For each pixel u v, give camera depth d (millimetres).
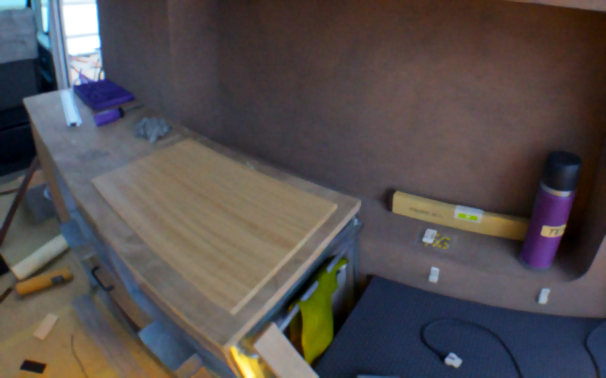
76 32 5410
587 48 600
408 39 714
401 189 757
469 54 676
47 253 672
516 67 648
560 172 519
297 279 407
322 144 816
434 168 724
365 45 747
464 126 693
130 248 330
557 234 528
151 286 283
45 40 1663
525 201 664
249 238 431
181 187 510
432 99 710
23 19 1176
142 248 342
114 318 635
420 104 720
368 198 782
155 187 484
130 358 496
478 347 447
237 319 286
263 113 873
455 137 702
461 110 692
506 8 644
